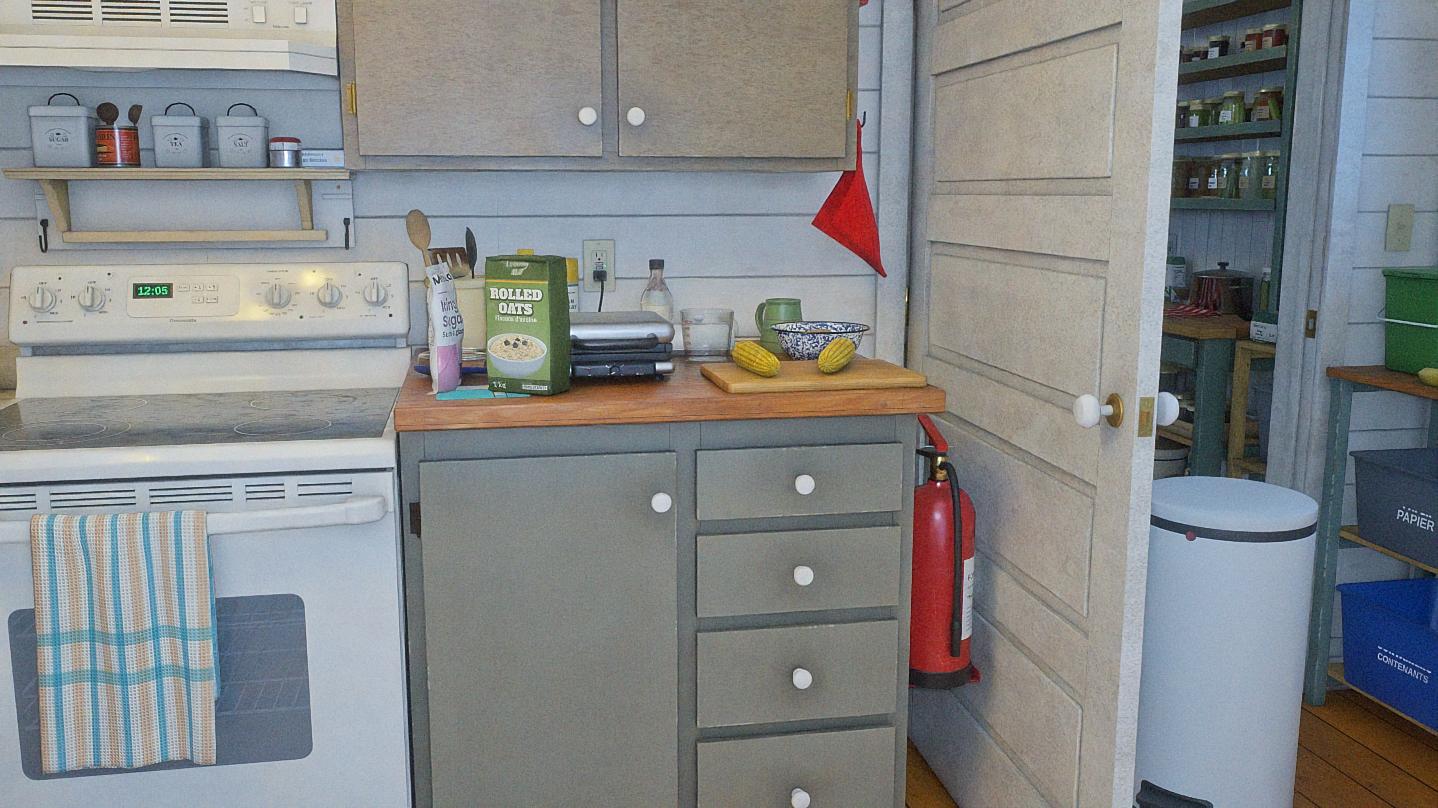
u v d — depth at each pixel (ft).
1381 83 9.826
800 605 7.180
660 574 6.991
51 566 6.075
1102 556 6.327
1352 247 9.954
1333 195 9.852
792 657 7.225
